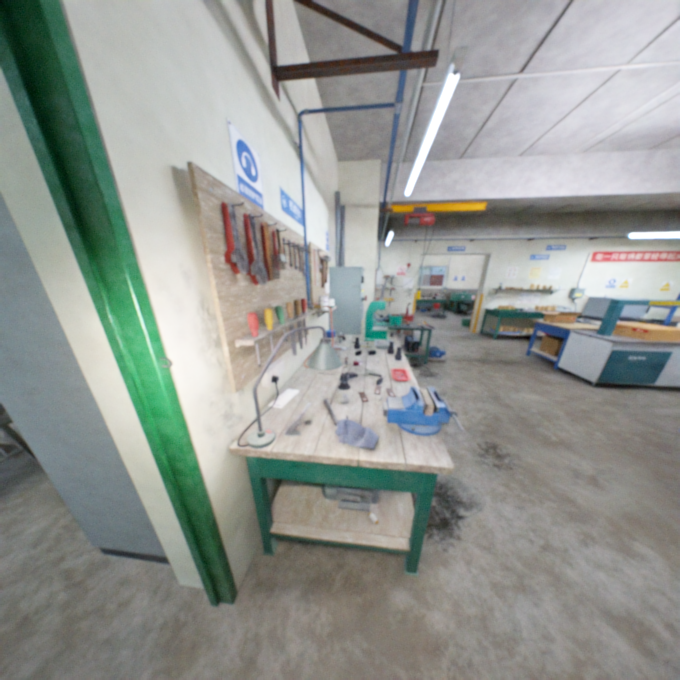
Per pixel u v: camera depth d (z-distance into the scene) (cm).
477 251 472.3
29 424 71.6
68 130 34.0
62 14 31.3
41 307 55.3
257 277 76.9
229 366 68.3
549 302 491.4
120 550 94.5
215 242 58.9
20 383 65.5
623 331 253.6
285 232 104.9
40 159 34.7
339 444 75.4
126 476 75.5
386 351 177.0
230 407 75.1
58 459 76.3
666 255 438.5
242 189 75.5
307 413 93.0
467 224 457.3
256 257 74.8
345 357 159.6
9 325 58.4
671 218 418.0
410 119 121.8
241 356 73.6
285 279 107.7
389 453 71.5
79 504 84.8
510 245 461.9
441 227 464.3
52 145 34.6
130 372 47.7
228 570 78.2
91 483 79.1
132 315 44.1
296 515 99.0
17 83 31.5
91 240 39.6
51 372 62.6
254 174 82.4
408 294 518.7
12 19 30.0
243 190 76.1
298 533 91.9
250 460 78.9
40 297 54.3
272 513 99.8
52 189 36.1
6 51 30.4
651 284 458.4
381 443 75.9
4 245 50.5
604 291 472.2
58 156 35.4
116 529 88.1
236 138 71.0
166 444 56.0
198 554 70.7
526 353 368.5
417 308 999.1
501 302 502.3
